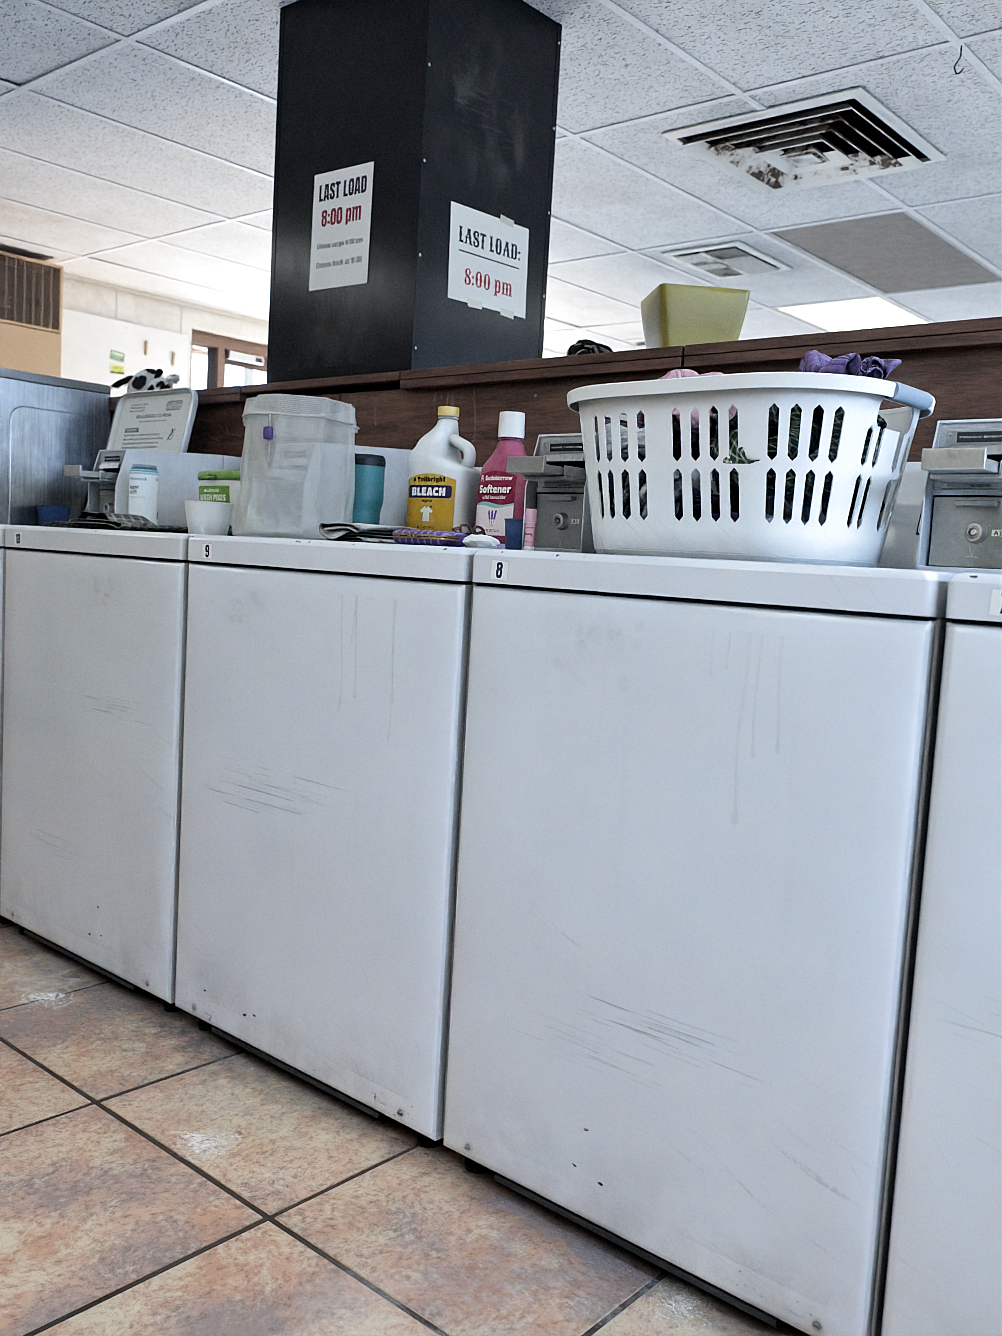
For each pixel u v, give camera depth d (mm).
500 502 2113
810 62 3074
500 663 1587
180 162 4171
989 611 1156
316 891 1862
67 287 6031
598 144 3764
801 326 6333
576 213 4522
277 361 2983
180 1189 1607
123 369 6301
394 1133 1796
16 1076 1912
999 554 1438
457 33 2665
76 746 2345
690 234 4714
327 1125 1808
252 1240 1499
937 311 5796
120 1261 1440
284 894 1917
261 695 1939
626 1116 1473
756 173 3863
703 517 1512
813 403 1406
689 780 1394
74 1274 1409
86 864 2335
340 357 2824
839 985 1276
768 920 1331
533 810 1557
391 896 1746
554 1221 1581
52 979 2336
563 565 1508
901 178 3920
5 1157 1664
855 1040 1266
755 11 2807
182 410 3053
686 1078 1411
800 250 4847
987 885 1168
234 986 2017
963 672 1176
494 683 1596
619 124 3569
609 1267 1484
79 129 3894
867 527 1500
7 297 5552
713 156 3747
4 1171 1627
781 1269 1335
